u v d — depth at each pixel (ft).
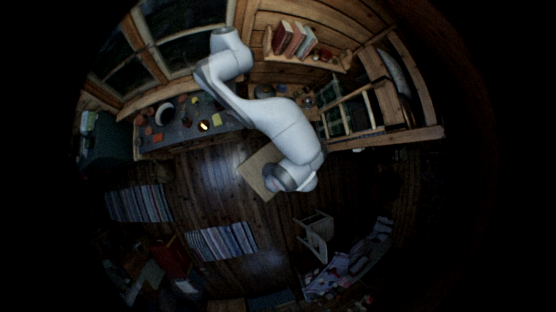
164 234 3.615
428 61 1.035
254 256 5.288
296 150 0.960
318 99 3.839
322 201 6.754
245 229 5.234
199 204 4.575
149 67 0.995
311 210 6.492
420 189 4.653
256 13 0.974
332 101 3.273
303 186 1.388
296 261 4.616
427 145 4.272
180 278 2.629
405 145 5.771
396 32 0.957
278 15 1.098
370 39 1.500
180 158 4.342
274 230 5.740
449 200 2.539
